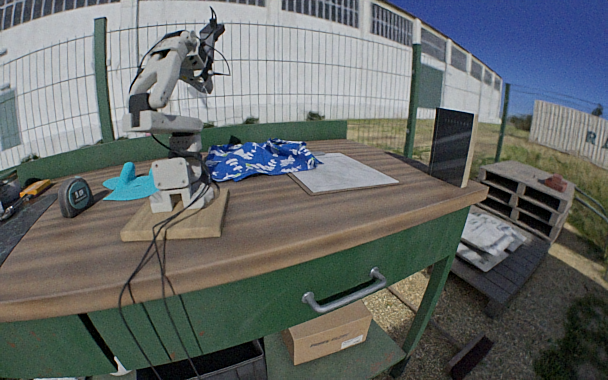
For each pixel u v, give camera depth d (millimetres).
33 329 204
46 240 298
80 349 249
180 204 393
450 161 538
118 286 237
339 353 857
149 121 275
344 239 361
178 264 277
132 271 258
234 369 640
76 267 251
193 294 301
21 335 195
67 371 246
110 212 399
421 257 519
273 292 360
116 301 241
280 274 352
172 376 723
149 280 253
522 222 1915
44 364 223
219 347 357
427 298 722
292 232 350
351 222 377
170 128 321
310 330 784
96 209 409
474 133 480
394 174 606
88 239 312
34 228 328
